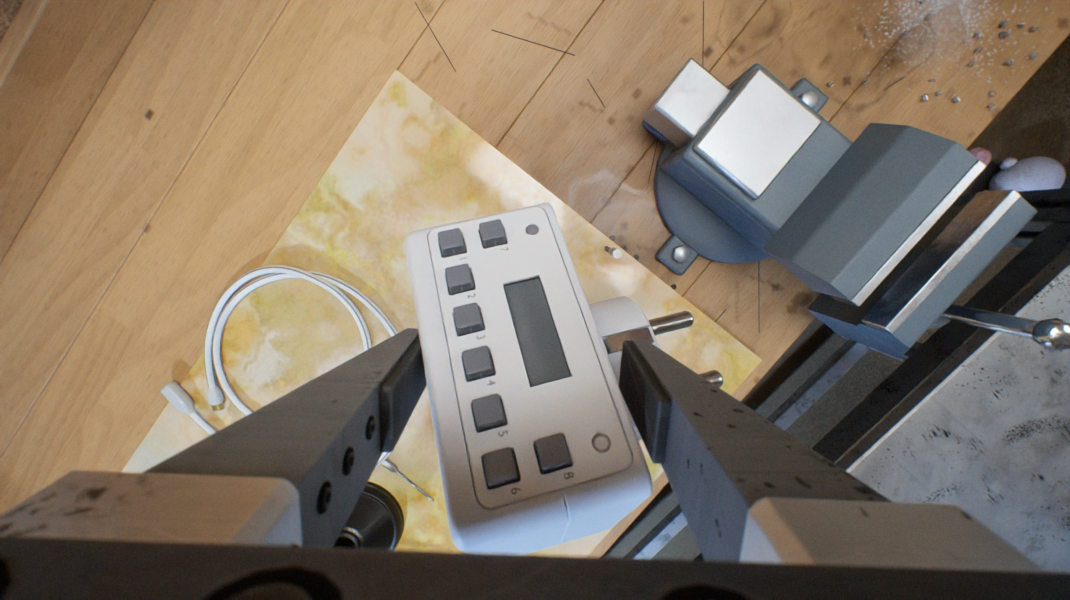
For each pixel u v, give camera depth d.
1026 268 0.408
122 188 0.421
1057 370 0.387
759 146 0.299
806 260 0.289
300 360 0.436
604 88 0.395
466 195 0.409
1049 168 1.131
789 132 0.298
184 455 0.054
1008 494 0.403
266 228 0.421
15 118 0.365
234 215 0.421
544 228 0.112
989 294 0.419
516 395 0.092
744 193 0.311
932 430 0.398
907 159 0.276
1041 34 0.378
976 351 0.388
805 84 0.379
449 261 0.108
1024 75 0.383
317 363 0.435
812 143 0.306
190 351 0.440
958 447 0.399
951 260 0.273
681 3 0.384
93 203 0.423
